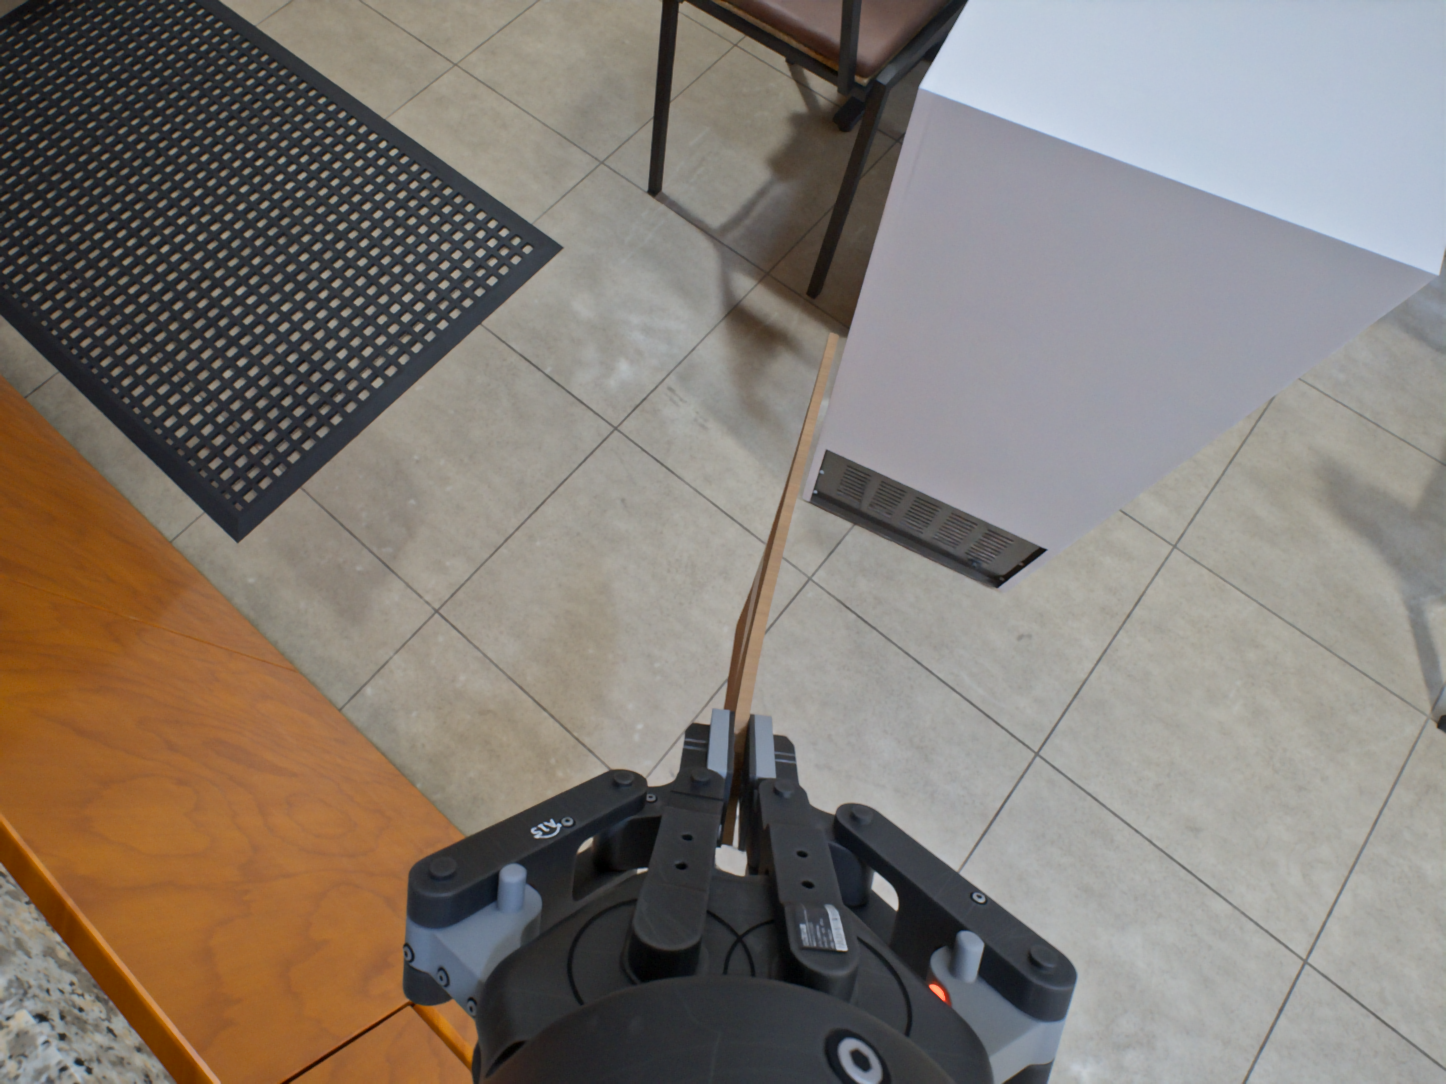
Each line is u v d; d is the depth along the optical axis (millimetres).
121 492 1406
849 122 1663
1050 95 582
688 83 1749
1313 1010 1112
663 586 1338
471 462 1423
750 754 204
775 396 1467
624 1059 88
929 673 1283
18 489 921
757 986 96
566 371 1489
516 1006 120
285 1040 451
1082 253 644
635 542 1367
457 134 1700
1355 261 542
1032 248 664
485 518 1384
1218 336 651
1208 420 739
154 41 1806
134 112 1717
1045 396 821
